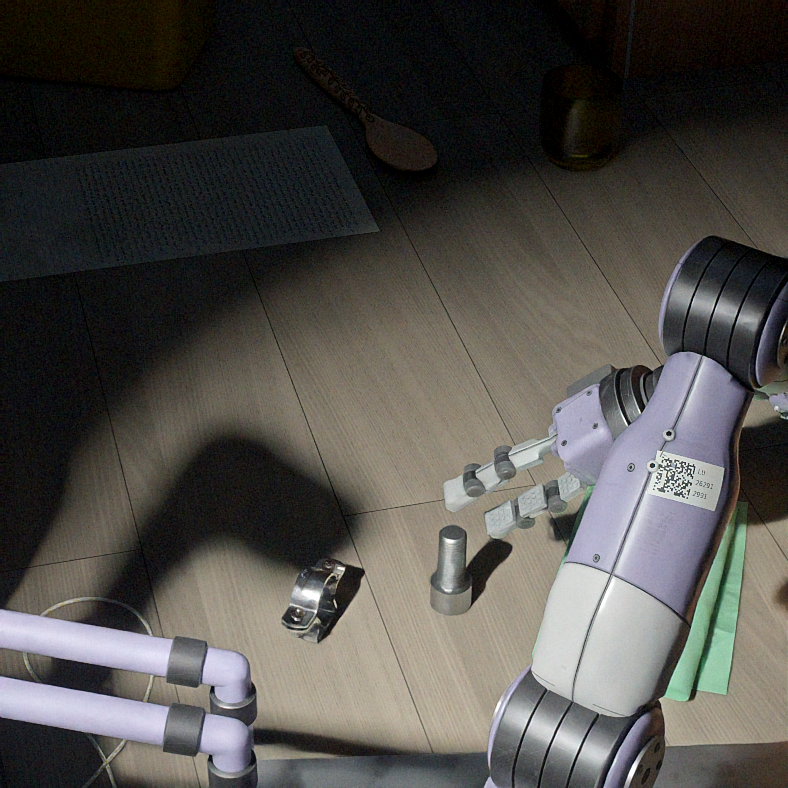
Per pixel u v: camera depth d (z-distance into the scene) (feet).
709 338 3.030
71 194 5.974
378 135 6.239
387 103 6.482
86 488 4.827
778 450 4.986
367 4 7.099
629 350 5.339
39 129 6.308
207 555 4.629
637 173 6.126
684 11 6.553
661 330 3.092
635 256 5.730
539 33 6.923
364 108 6.359
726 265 3.032
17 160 6.143
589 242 5.790
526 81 6.623
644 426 3.079
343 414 5.087
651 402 3.109
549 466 4.921
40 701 2.854
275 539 4.679
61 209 5.901
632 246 5.775
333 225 5.846
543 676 3.118
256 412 5.089
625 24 6.522
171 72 6.483
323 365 5.264
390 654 4.365
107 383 5.185
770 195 6.026
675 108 6.479
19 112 6.399
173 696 4.251
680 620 3.064
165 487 4.834
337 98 6.445
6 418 5.055
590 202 5.978
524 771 3.110
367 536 4.693
